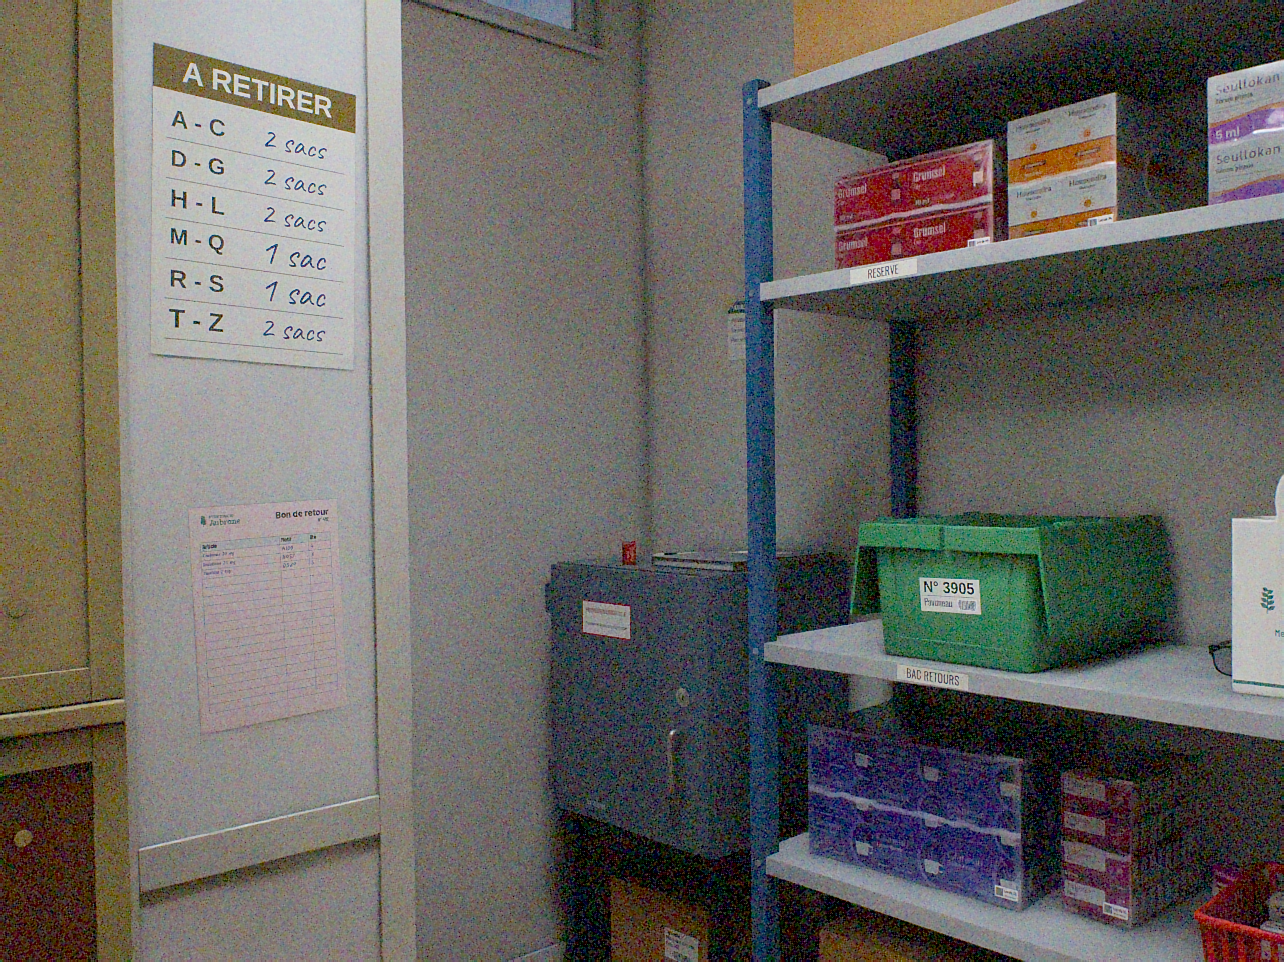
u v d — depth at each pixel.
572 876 2.358
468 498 2.389
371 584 1.149
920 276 1.632
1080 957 1.470
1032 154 1.598
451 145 2.355
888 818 1.779
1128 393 1.858
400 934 1.167
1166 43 1.580
